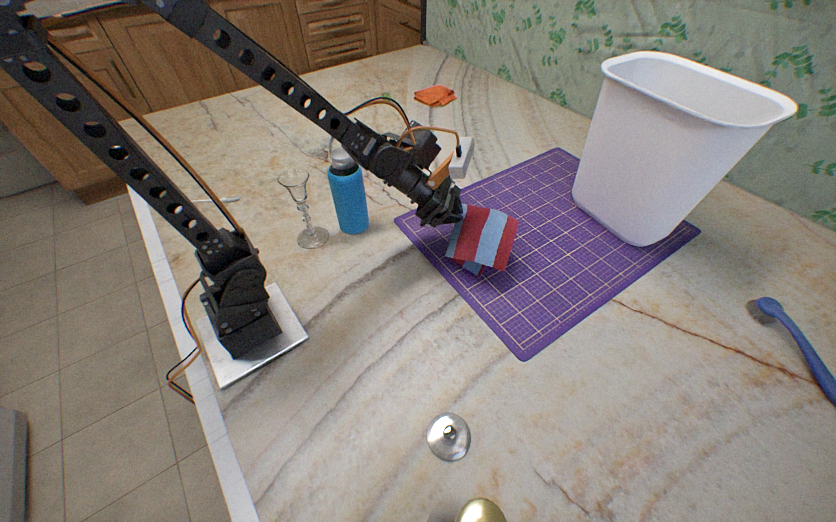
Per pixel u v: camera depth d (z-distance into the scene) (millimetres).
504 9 1258
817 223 846
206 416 553
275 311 665
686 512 471
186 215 428
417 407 560
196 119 1181
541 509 472
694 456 515
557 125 1164
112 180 1933
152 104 1779
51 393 1265
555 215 863
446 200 655
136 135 1111
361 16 2118
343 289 714
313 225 839
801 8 718
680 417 551
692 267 757
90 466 1113
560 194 918
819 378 575
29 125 1566
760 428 541
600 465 507
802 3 714
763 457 515
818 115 766
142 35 1602
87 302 1526
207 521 1022
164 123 1162
